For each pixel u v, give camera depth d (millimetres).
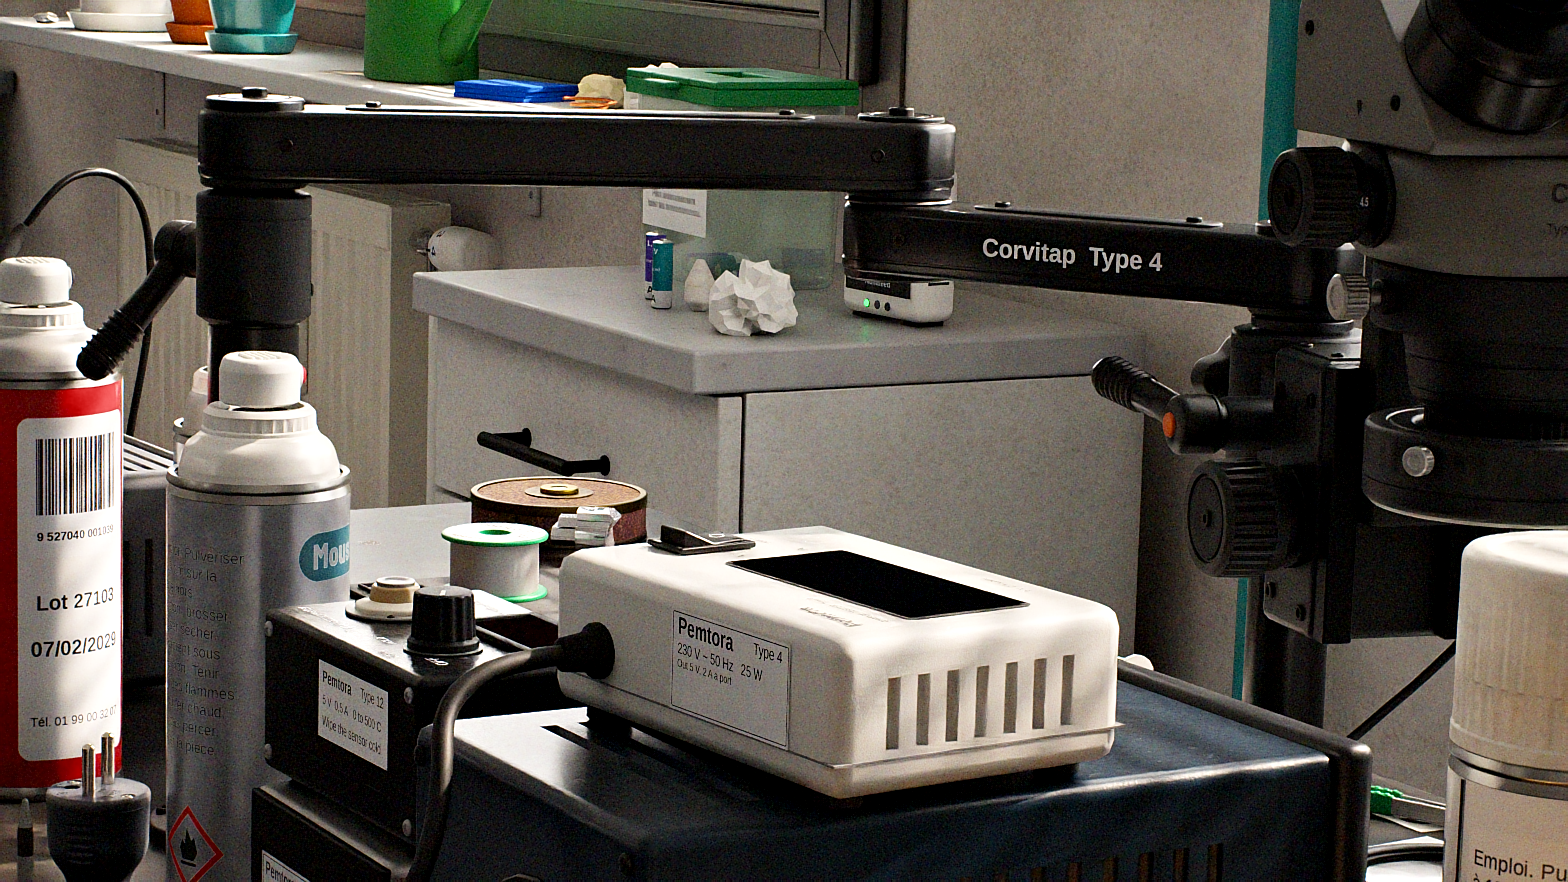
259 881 1198
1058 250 1421
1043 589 959
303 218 1438
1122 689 1051
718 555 992
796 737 909
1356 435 1312
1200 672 2697
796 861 904
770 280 2542
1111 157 2761
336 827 1151
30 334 1503
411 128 1426
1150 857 959
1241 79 2616
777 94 2761
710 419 2489
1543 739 937
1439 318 1207
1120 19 2742
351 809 1149
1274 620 1360
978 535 2591
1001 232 1432
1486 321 1199
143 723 1656
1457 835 961
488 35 3657
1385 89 1196
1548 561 949
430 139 1428
